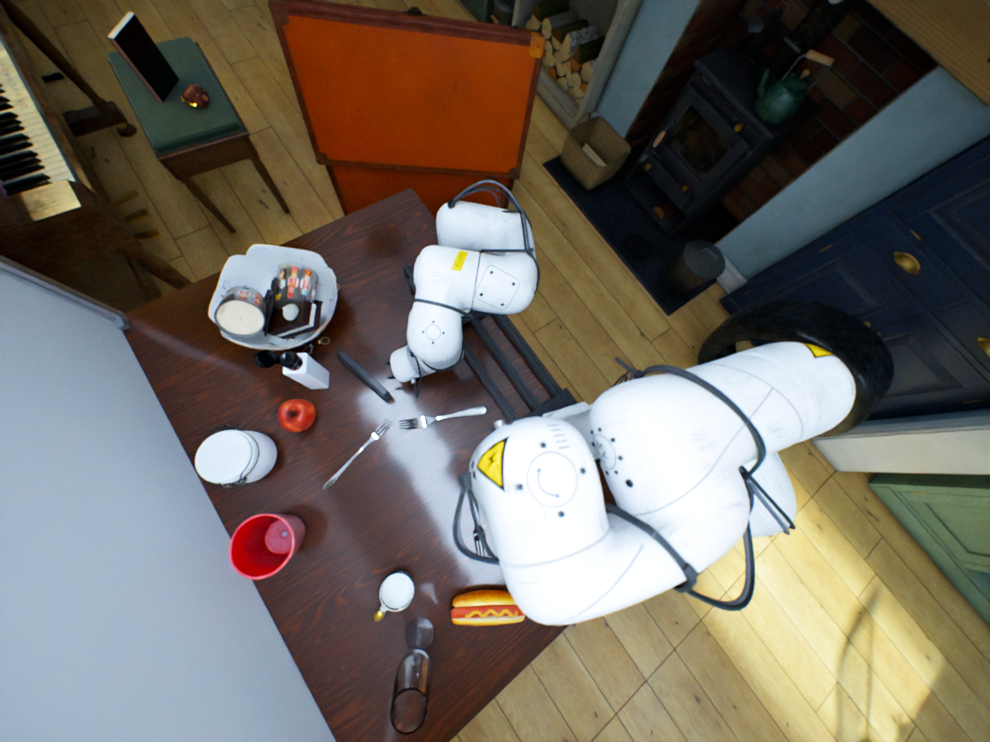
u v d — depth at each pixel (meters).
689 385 0.223
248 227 1.783
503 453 0.189
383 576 0.678
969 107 1.102
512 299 0.446
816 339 1.282
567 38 2.035
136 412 0.632
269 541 0.661
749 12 1.692
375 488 0.720
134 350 0.730
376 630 0.652
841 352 1.247
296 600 0.648
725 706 1.470
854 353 1.245
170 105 1.334
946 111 1.140
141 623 0.426
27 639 0.326
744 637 1.557
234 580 0.607
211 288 0.789
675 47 1.665
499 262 0.440
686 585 0.194
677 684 1.469
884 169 1.320
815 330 1.297
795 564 1.681
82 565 0.405
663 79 1.824
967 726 1.581
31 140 0.977
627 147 2.036
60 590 0.371
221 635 0.518
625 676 1.451
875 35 1.429
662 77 1.802
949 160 1.202
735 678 1.506
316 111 1.264
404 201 0.925
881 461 1.640
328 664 0.627
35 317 0.553
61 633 0.351
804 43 1.376
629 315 1.948
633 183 2.181
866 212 1.364
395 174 1.578
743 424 0.212
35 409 0.464
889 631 1.653
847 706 1.536
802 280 1.648
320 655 0.630
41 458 0.434
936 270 1.268
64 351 0.566
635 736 1.397
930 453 1.460
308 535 0.680
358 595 0.663
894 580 1.727
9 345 0.485
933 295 1.309
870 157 1.333
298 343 0.682
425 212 0.924
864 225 1.362
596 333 1.887
